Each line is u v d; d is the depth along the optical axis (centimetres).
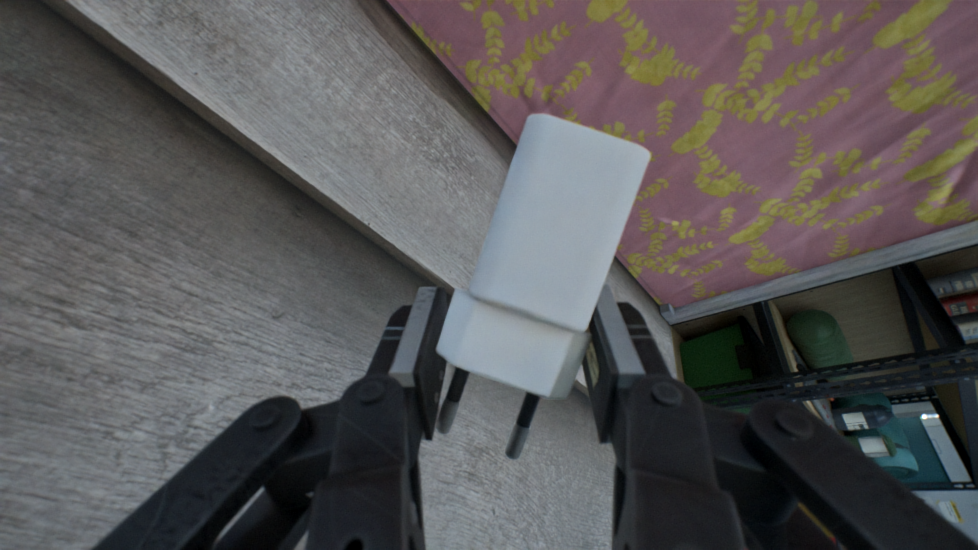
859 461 5.9
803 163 45.8
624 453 7.7
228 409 19.1
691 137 45.9
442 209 35.8
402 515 5.2
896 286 146.8
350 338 25.0
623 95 43.6
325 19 33.1
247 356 20.5
